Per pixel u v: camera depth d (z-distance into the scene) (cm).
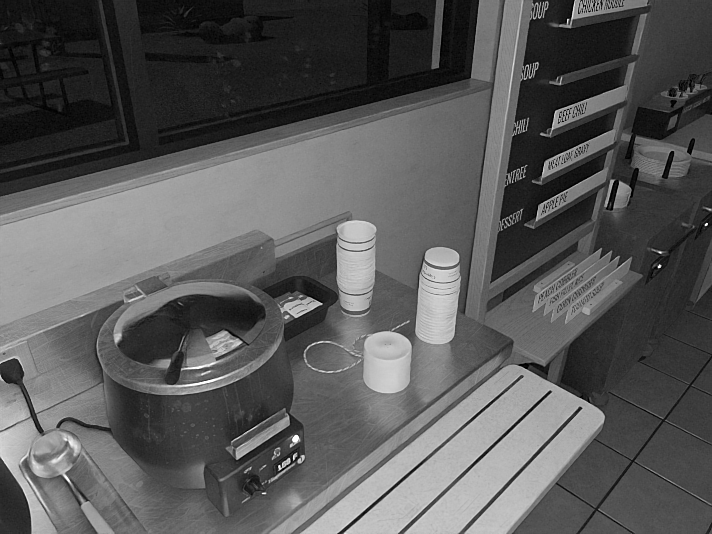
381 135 168.2
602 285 175.8
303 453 104.5
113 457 109.0
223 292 103.6
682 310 288.1
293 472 106.5
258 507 100.0
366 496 109.5
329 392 124.9
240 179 138.1
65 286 117.0
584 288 174.7
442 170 196.8
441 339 139.5
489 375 144.9
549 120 147.7
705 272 285.1
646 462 223.4
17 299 111.2
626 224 205.5
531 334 160.4
